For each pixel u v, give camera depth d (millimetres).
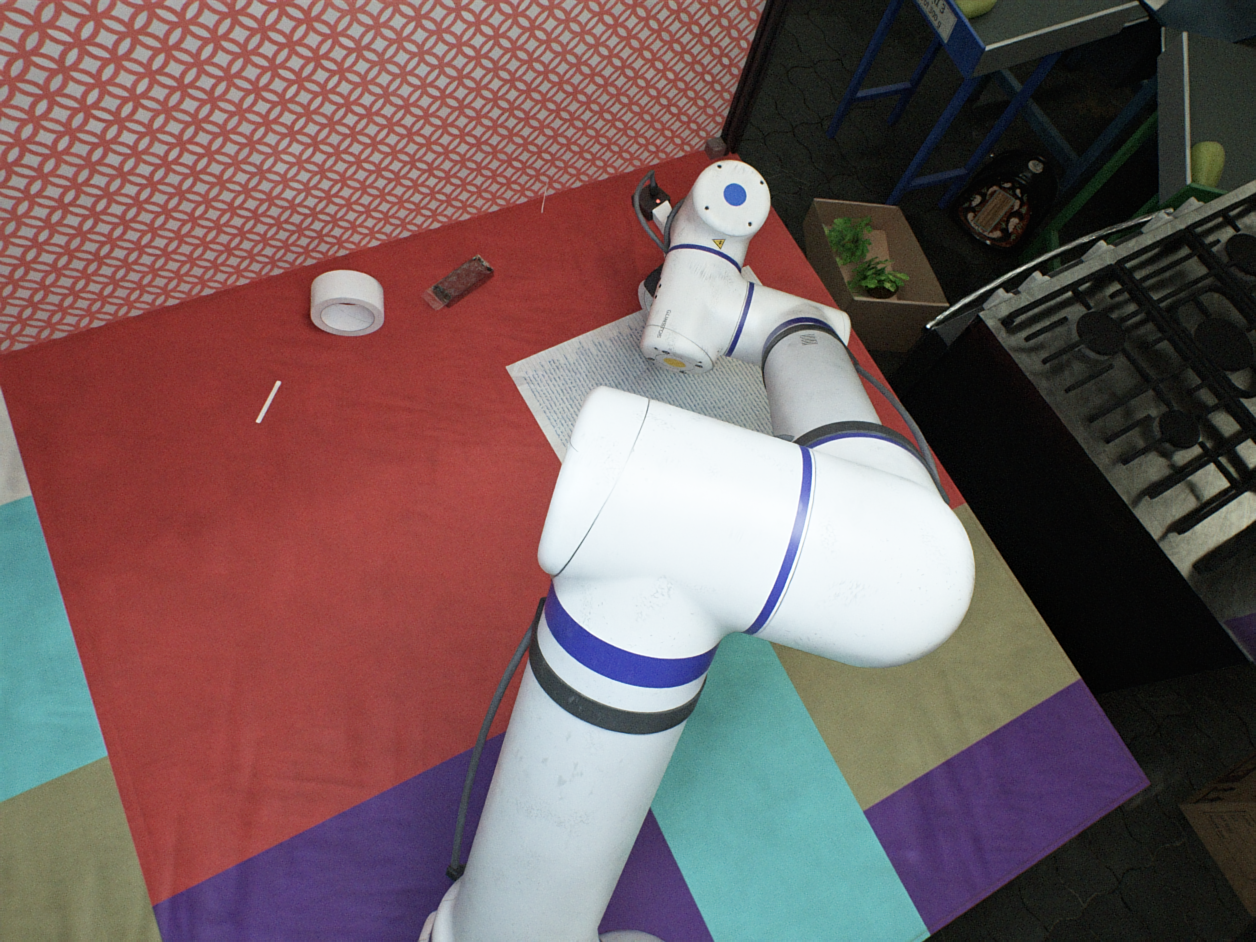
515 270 1424
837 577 509
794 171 2643
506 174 1396
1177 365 1410
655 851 1106
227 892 1015
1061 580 1451
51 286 1163
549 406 1334
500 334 1371
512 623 1193
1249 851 1895
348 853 1051
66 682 1076
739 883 1107
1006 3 2131
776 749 1182
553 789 612
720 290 1041
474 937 711
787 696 1213
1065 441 1318
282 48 1010
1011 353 1342
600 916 716
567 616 565
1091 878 1940
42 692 1067
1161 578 1267
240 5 941
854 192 2648
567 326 1397
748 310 1039
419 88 1157
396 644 1157
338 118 1139
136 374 1249
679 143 1542
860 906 1119
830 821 1155
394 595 1182
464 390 1322
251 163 1137
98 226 1112
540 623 609
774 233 1542
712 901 1094
